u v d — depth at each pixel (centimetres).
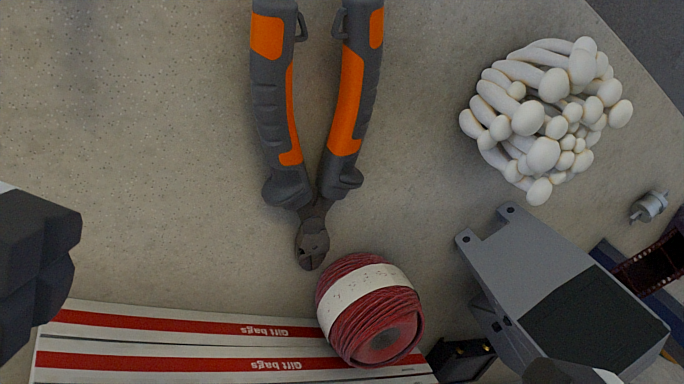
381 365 30.7
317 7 21.2
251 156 24.5
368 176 28.8
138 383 22.6
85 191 21.7
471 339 49.6
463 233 36.3
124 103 20.1
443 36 25.0
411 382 33.7
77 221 5.8
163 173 22.9
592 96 24.4
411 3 23.0
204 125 22.4
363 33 19.8
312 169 26.7
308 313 34.6
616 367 24.7
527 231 34.0
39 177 20.2
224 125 22.8
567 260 31.0
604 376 6.4
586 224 45.5
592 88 25.1
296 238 28.6
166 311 28.1
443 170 31.4
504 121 24.9
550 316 28.7
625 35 158.1
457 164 31.6
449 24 24.7
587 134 26.6
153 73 19.9
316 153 26.2
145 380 23.0
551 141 24.4
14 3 15.8
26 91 17.9
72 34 17.5
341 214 29.8
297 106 23.9
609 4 145.5
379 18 19.7
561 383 6.1
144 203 23.5
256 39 18.4
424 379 34.7
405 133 28.0
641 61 171.4
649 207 45.8
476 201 35.0
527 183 27.8
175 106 21.2
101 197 22.2
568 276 30.1
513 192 36.4
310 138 25.4
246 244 28.0
